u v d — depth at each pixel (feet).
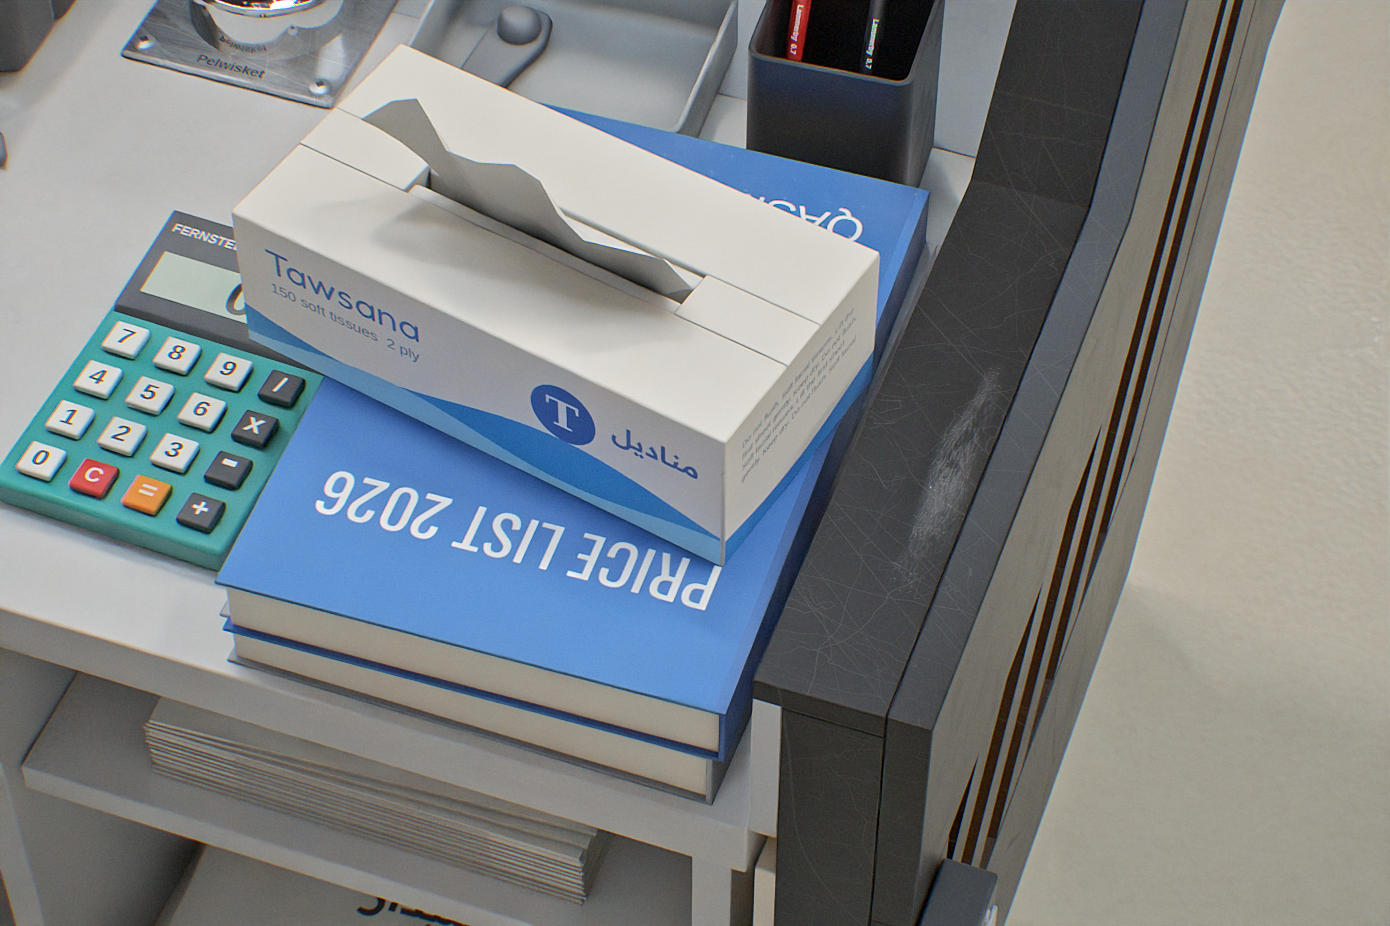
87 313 4.817
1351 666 7.540
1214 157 5.424
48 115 5.091
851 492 4.179
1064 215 4.506
